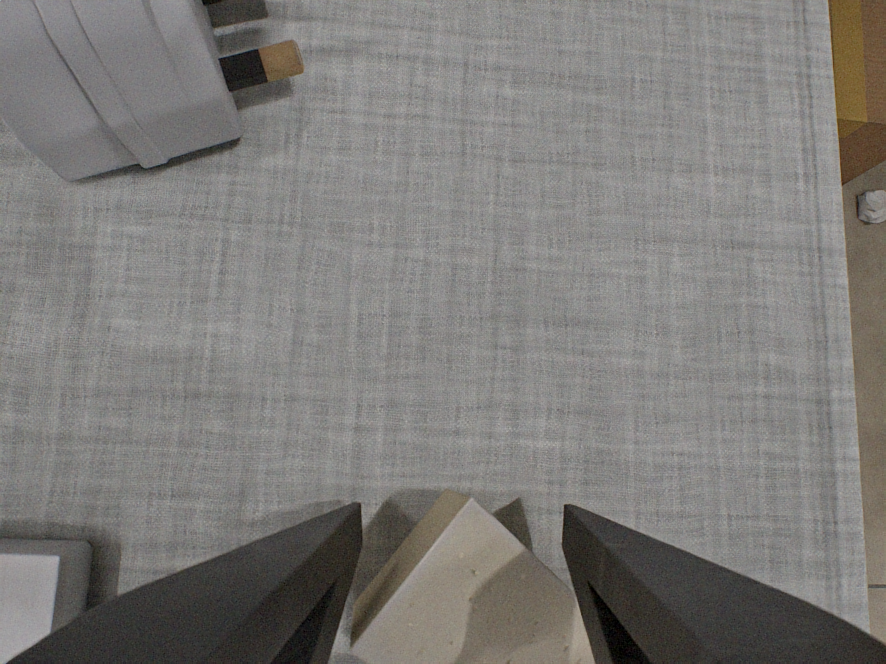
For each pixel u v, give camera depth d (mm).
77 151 145
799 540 163
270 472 155
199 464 153
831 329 173
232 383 157
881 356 1164
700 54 183
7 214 159
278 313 161
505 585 129
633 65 180
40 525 148
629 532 118
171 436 154
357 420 158
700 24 184
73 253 159
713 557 161
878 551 1107
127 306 158
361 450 157
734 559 161
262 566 101
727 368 169
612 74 179
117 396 154
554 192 172
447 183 170
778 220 177
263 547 110
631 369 166
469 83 175
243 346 159
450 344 163
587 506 160
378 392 160
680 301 171
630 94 179
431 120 172
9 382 153
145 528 150
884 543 1110
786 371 170
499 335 165
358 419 158
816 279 175
